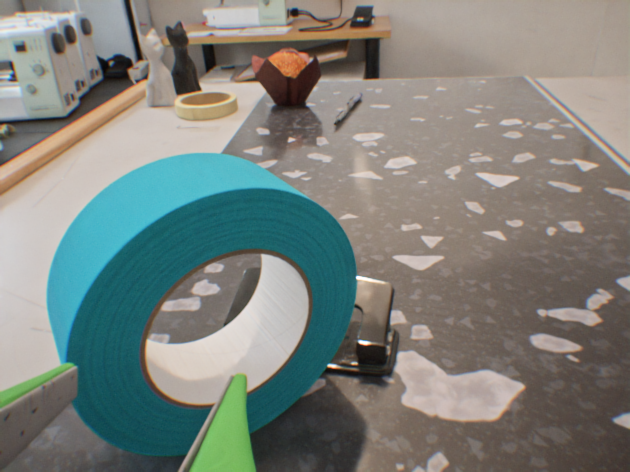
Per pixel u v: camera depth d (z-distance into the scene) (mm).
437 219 426
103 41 2330
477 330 304
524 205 440
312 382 258
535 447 233
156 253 177
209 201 180
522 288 337
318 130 647
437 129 626
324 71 2302
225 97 774
